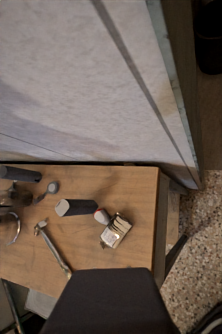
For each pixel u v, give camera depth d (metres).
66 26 0.086
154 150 0.291
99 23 0.083
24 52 0.105
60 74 0.122
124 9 0.076
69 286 0.058
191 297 0.935
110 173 0.397
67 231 0.403
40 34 0.092
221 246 0.939
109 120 0.190
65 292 0.054
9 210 0.482
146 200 0.355
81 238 0.387
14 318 0.900
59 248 0.401
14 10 0.081
